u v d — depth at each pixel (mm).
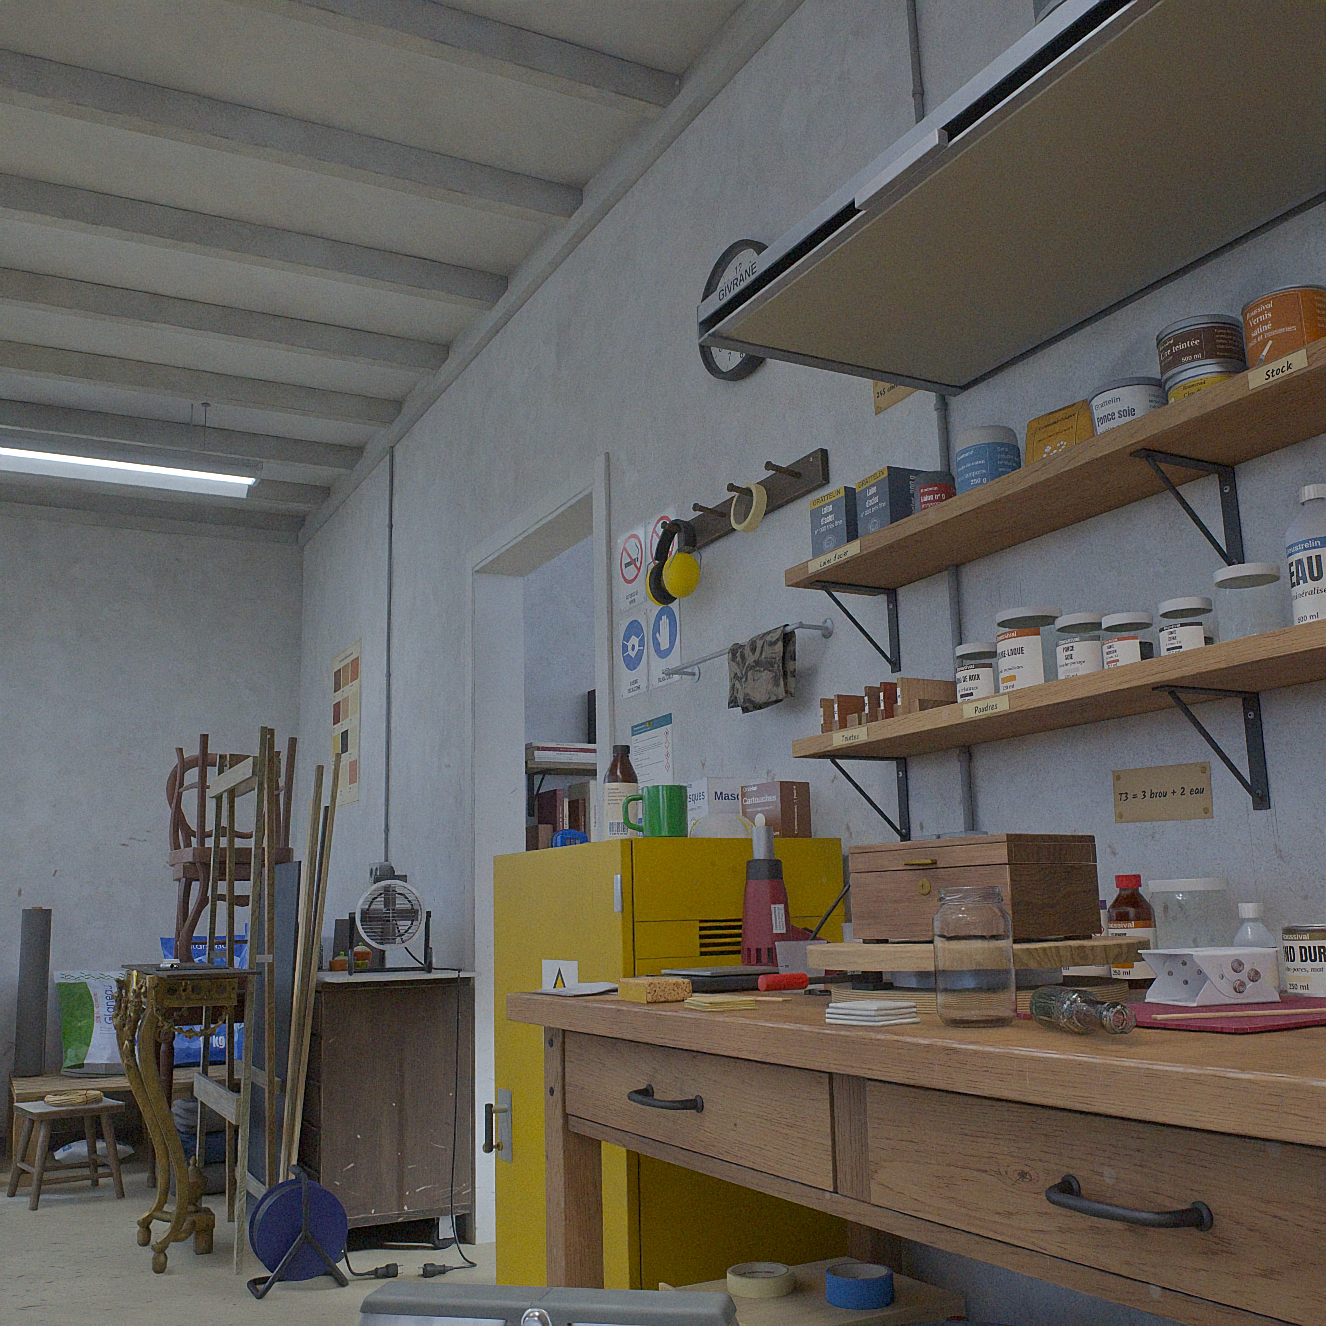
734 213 2942
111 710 6101
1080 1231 1028
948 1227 1170
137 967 4104
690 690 2985
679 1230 2121
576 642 4841
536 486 3895
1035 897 1457
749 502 2764
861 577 2250
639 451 3295
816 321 1935
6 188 3539
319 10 2803
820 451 2543
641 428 3293
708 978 1854
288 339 4457
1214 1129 863
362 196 3733
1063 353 2006
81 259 4029
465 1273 3610
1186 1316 938
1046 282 1827
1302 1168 861
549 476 3810
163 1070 4637
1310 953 1434
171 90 3207
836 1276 1756
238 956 6110
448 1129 3906
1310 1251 851
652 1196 2109
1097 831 1887
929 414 2286
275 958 4229
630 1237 2082
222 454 5462
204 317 4332
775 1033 1334
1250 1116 839
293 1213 3470
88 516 6160
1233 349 1609
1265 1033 1084
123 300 4216
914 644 2284
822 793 2501
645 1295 698
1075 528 1962
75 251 3980
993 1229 1113
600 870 2251
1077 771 1929
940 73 2313
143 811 6092
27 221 3605
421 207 3802
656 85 3188
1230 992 1297
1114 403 1717
